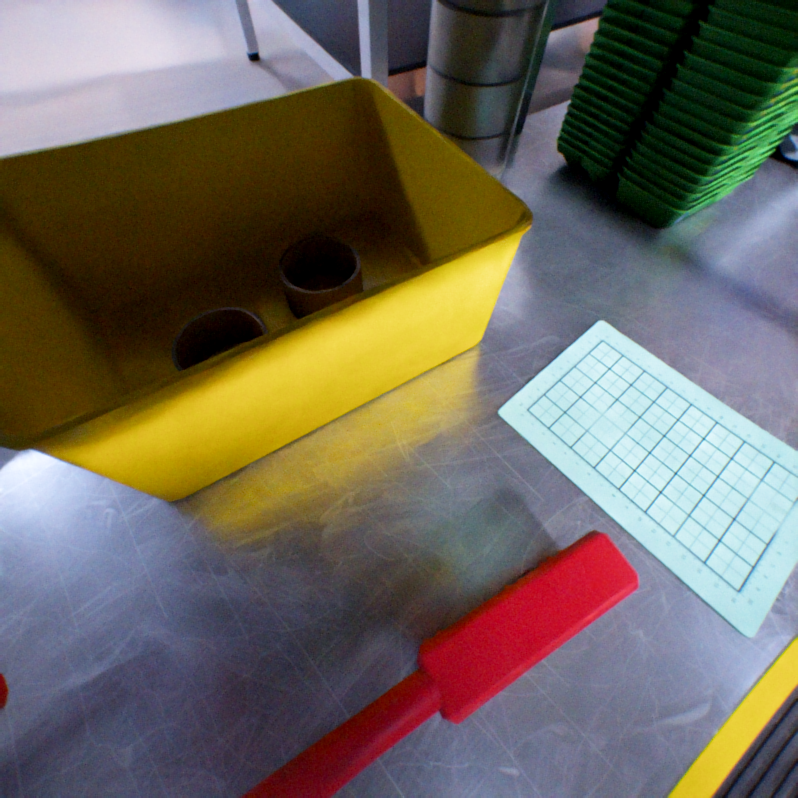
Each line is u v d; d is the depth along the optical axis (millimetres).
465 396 381
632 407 376
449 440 357
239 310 360
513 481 339
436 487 335
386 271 460
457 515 324
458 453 351
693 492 335
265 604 288
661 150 462
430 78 414
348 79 388
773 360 410
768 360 410
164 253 416
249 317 364
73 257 374
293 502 326
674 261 484
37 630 279
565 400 378
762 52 367
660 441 358
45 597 289
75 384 290
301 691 263
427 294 283
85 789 241
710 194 475
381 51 688
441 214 385
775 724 445
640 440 359
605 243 498
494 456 351
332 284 448
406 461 347
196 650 274
